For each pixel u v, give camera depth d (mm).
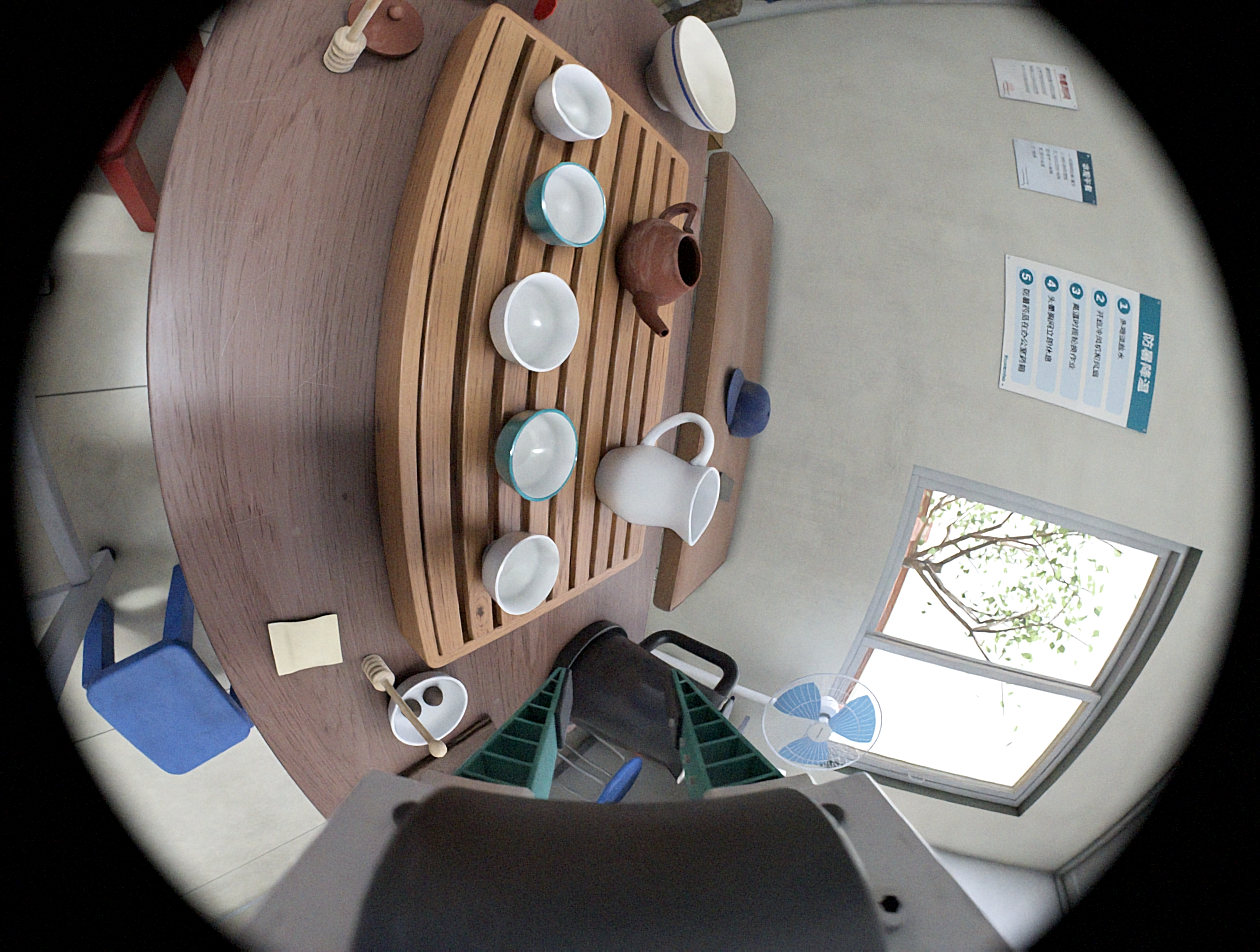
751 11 819
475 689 348
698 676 1238
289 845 439
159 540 303
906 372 977
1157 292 377
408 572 216
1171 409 410
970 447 886
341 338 185
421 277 177
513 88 199
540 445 278
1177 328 353
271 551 167
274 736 160
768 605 1350
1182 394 376
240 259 114
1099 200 425
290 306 150
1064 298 599
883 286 963
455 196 172
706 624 1510
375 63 118
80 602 131
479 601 270
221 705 278
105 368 196
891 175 839
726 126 377
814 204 1020
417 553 218
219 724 269
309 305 160
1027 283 668
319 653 194
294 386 166
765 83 960
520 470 270
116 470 233
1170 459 427
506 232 211
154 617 286
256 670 155
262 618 162
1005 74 450
